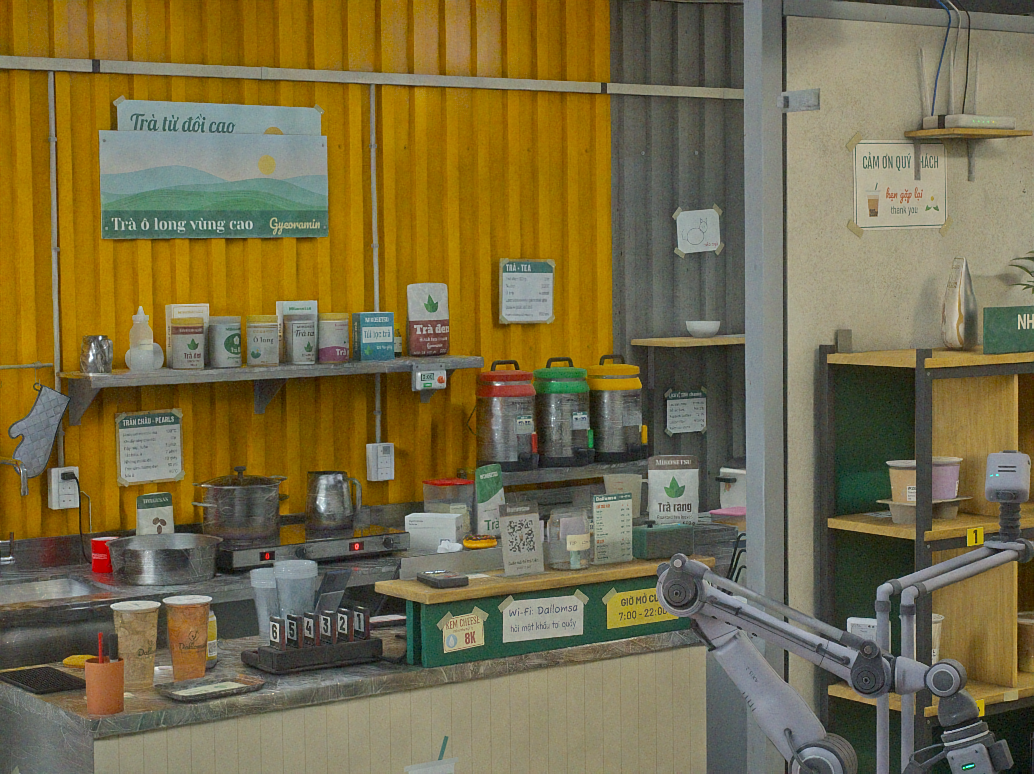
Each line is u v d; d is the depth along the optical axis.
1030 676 4.693
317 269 6.687
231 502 6.114
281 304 6.531
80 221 6.228
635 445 7.088
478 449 6.890
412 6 6.849
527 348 7.208
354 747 4.179
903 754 3.090
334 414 6.770
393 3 6.828
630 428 7.106
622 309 7.431
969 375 4.428
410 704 4.253
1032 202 5.008
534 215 7.194
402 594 4.311
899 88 4.729
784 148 4.539
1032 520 4.557
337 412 6.776
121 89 6.285
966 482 4.649
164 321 6.403
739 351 7.746
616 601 4.539
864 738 4.720
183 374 6.136
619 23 7.366
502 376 6.820
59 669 4.298
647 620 4.592
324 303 6.704
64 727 3.951
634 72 7.425
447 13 6.926
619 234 7.419
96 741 3.852
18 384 6.135
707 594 2.956
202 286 6.472
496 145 7.093
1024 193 4.990
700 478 7.693
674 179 7.549
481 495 6.537
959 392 4.653
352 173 6.742
